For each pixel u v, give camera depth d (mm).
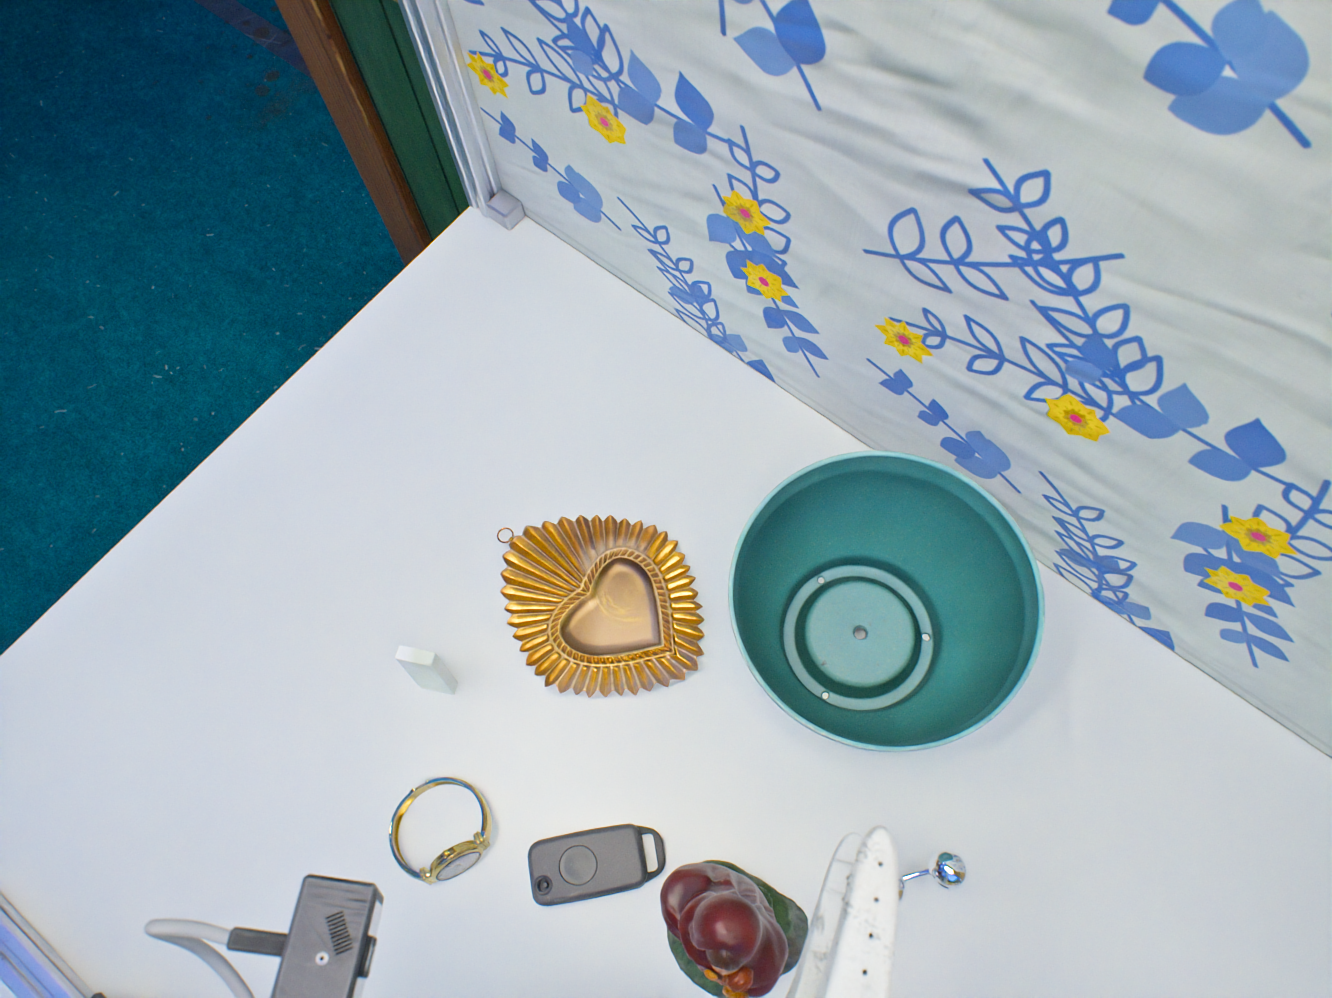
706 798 592
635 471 667
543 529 650
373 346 704
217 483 669
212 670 624
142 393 1685
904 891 513
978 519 559
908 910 568
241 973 563
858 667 601
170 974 564
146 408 1675
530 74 578
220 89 1913
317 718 613
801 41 415
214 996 559
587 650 621
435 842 586
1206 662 602
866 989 285
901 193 448
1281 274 351
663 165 561
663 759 600
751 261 581
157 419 1667
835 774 595
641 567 638
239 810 594
